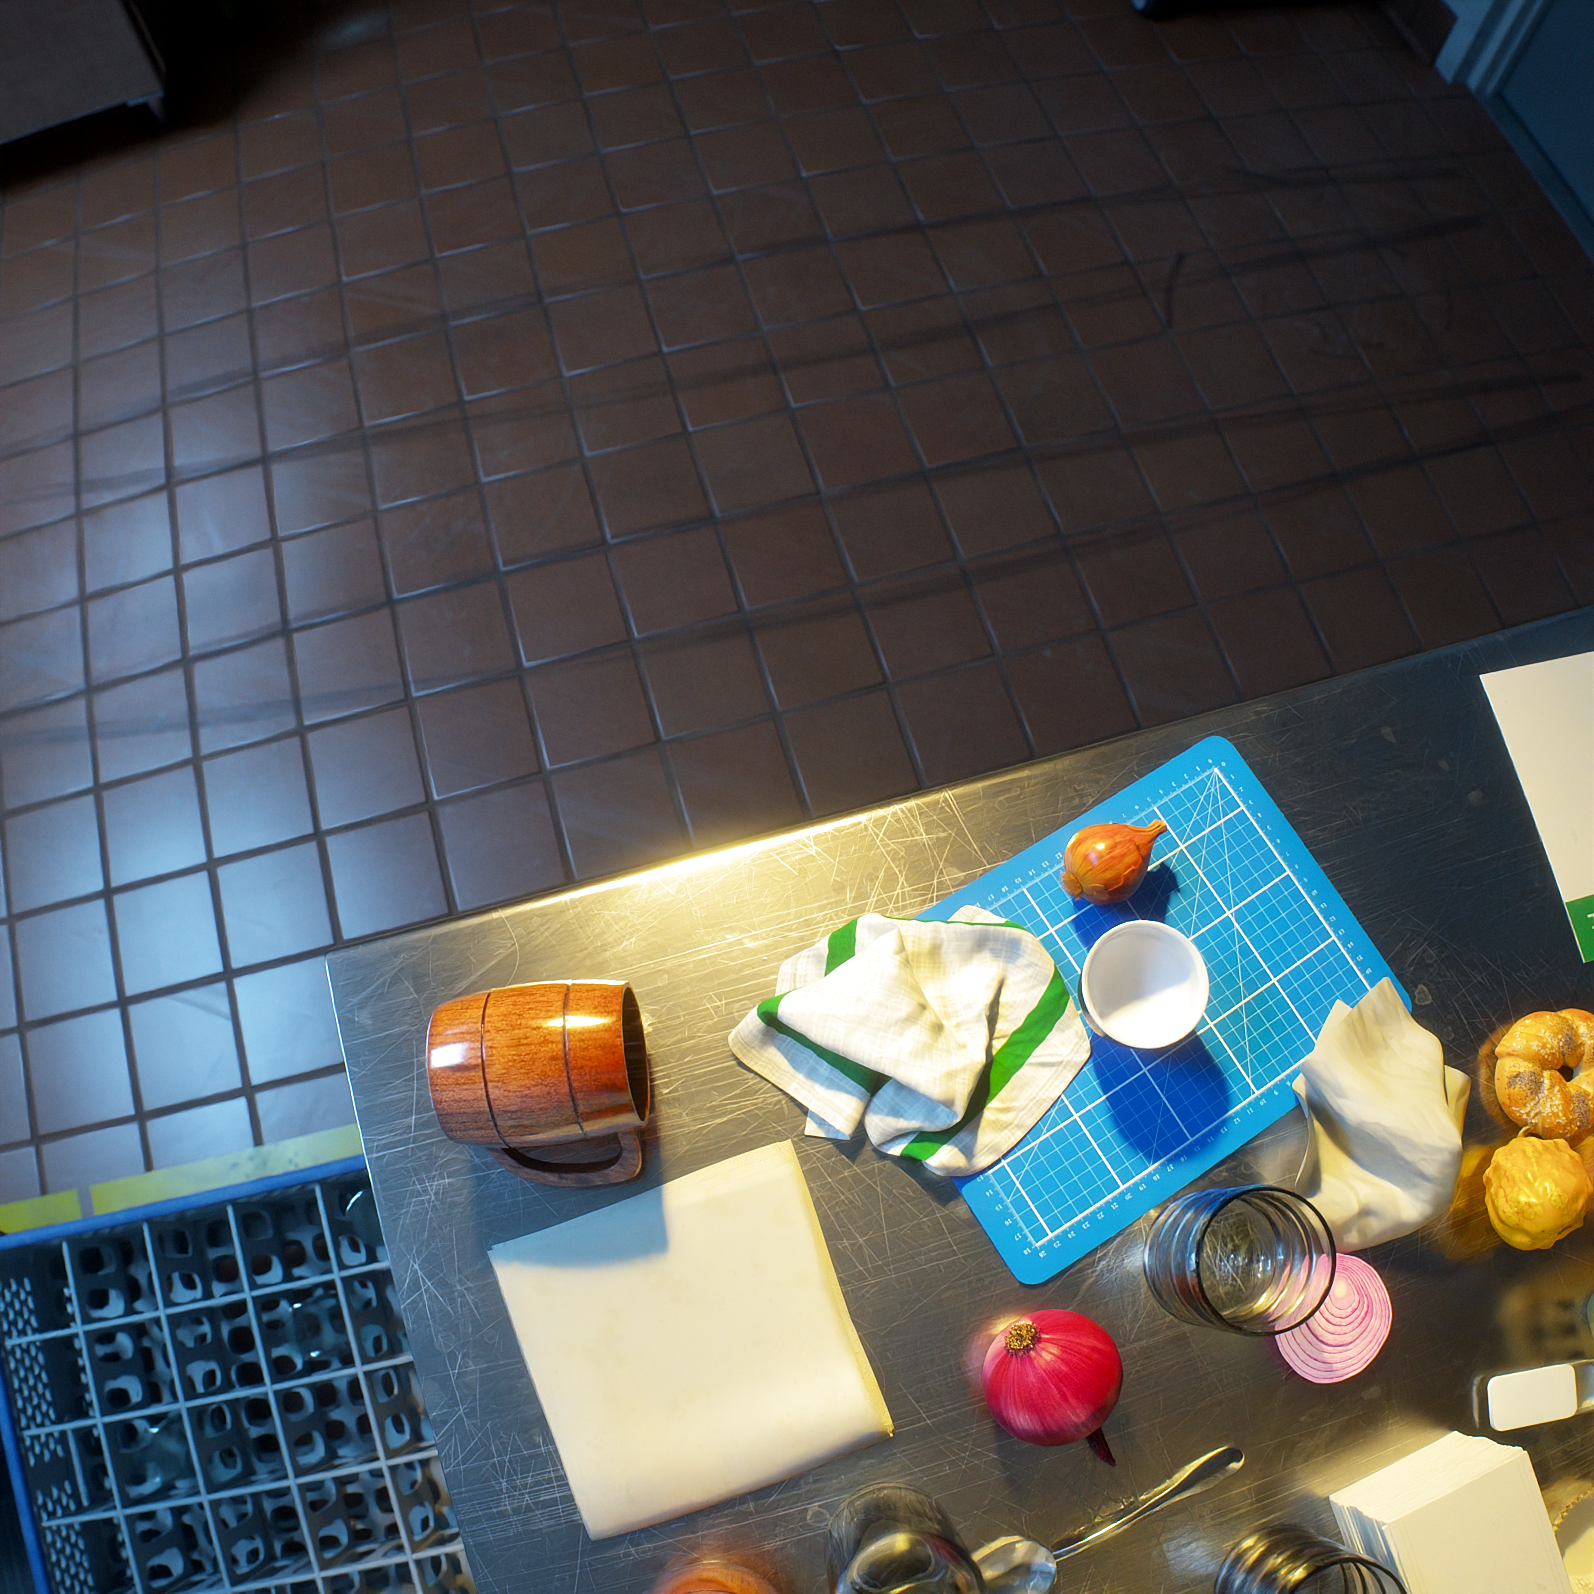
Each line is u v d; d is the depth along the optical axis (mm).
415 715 1768
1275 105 2218
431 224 2071
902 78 2207
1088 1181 707
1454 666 823
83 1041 1601
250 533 1862
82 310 2016
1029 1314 652
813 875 769
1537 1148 662
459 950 750
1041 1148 714
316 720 1761
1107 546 1871
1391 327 2035
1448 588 1864
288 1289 1223
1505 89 2244
